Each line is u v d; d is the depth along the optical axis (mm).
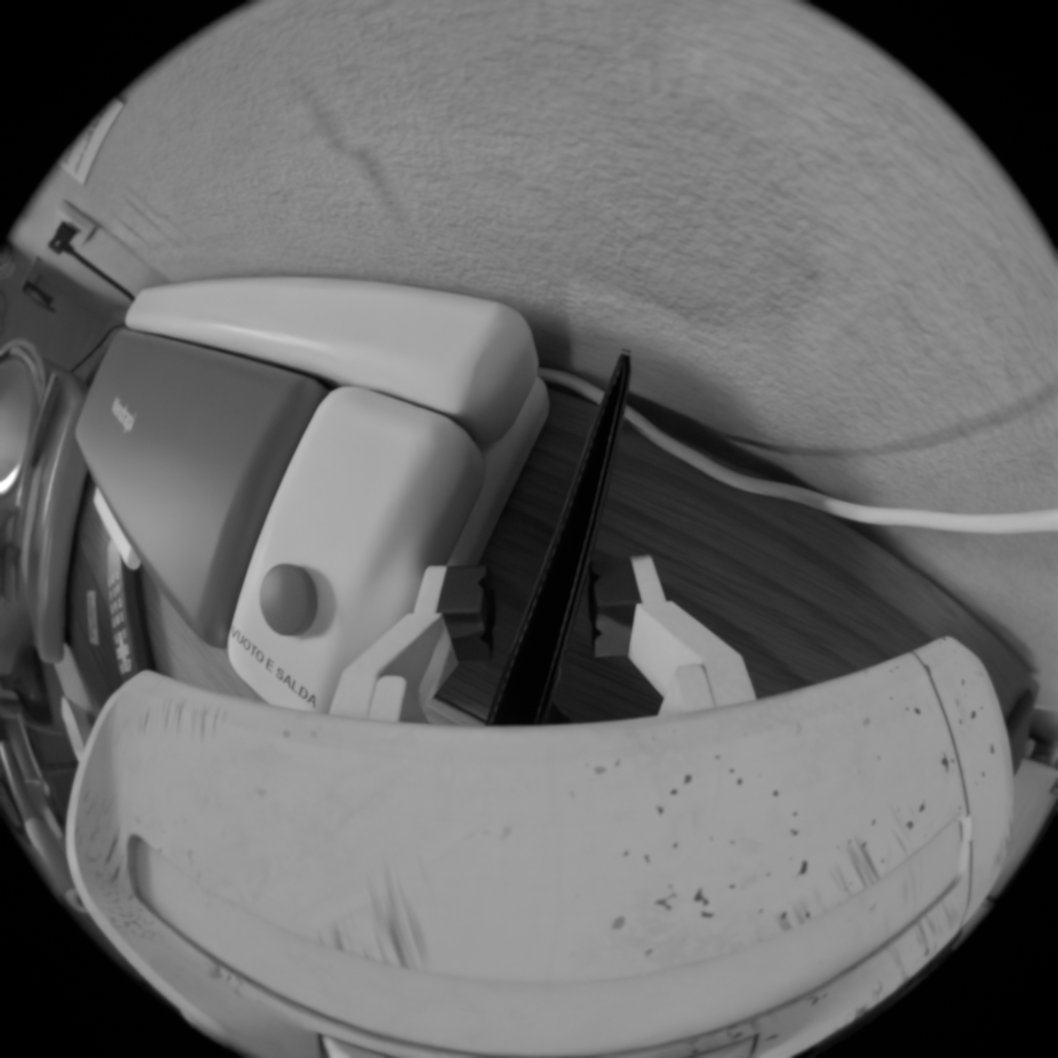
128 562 131
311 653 95
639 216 76
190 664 189
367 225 113
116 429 134
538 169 71
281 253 145
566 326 143
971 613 142
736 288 84
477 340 102
